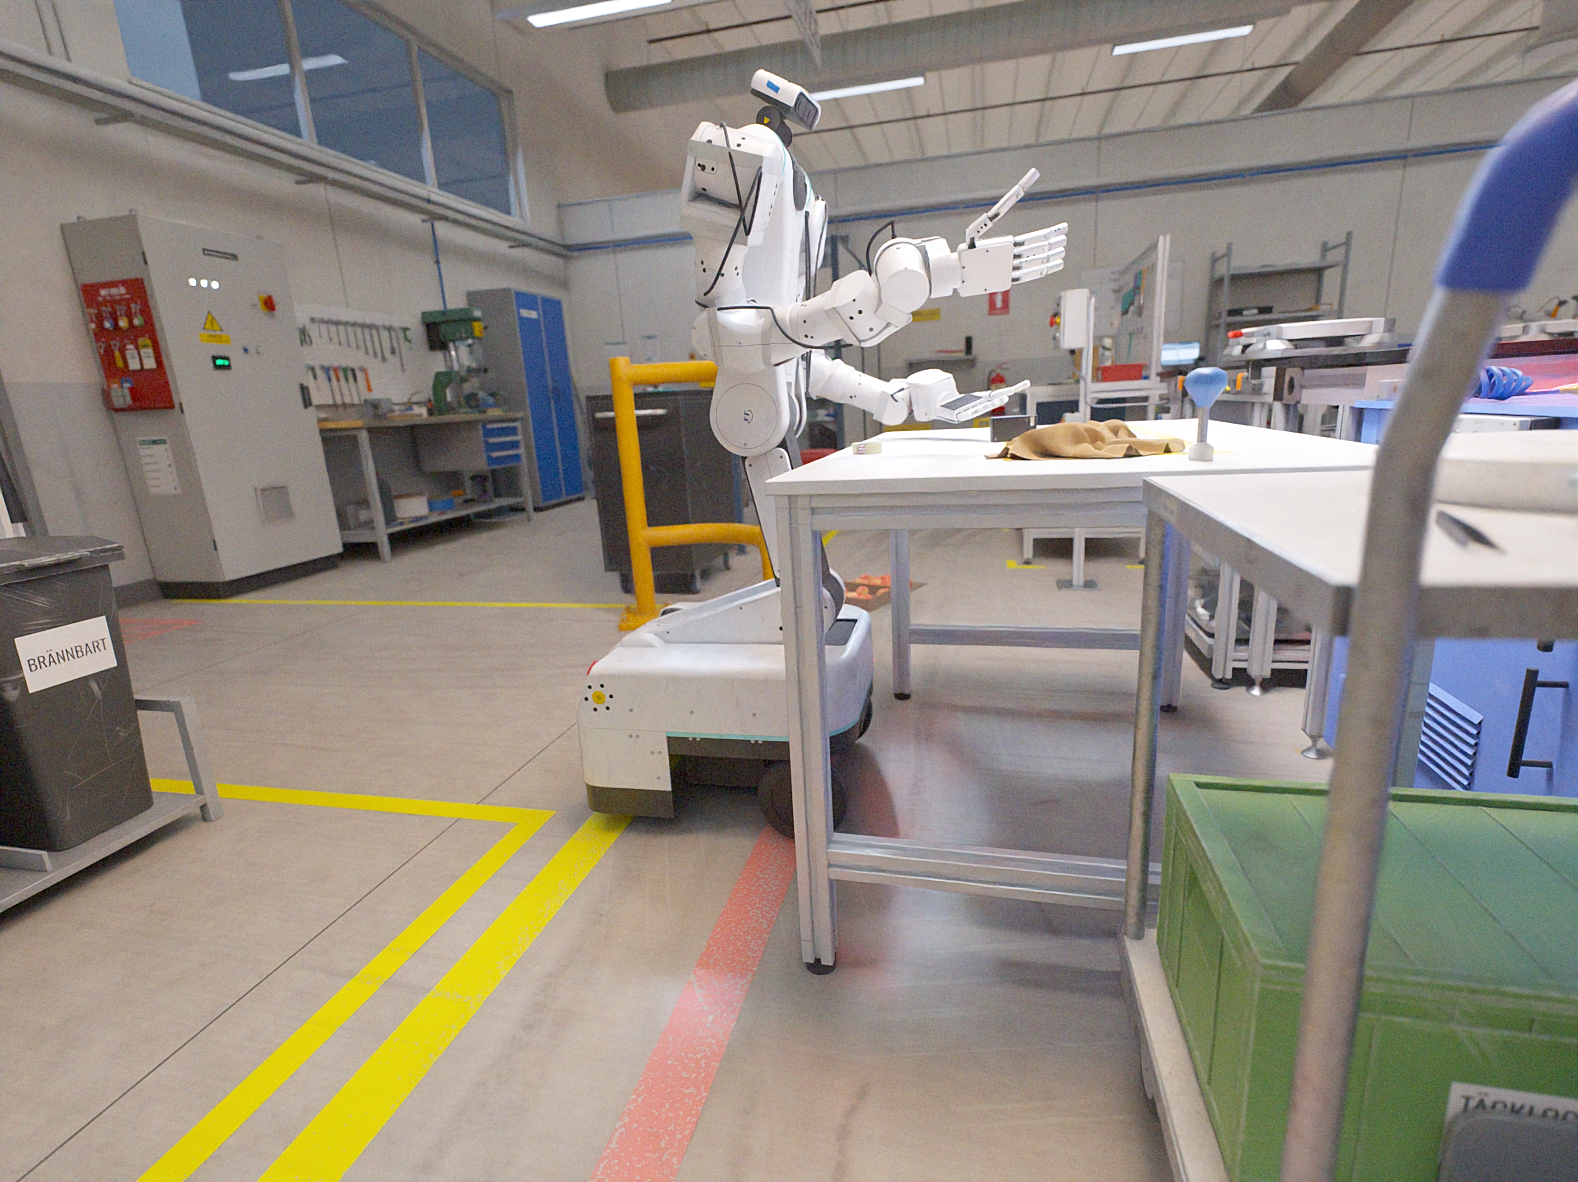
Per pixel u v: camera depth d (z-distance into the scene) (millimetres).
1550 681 971
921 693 2312
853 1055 1056
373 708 2436
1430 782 1258
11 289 3583
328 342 5236
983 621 2995
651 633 1687
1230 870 684
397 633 3282
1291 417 1974
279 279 4389
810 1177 895
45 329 3712
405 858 1591
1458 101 6229
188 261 3890
